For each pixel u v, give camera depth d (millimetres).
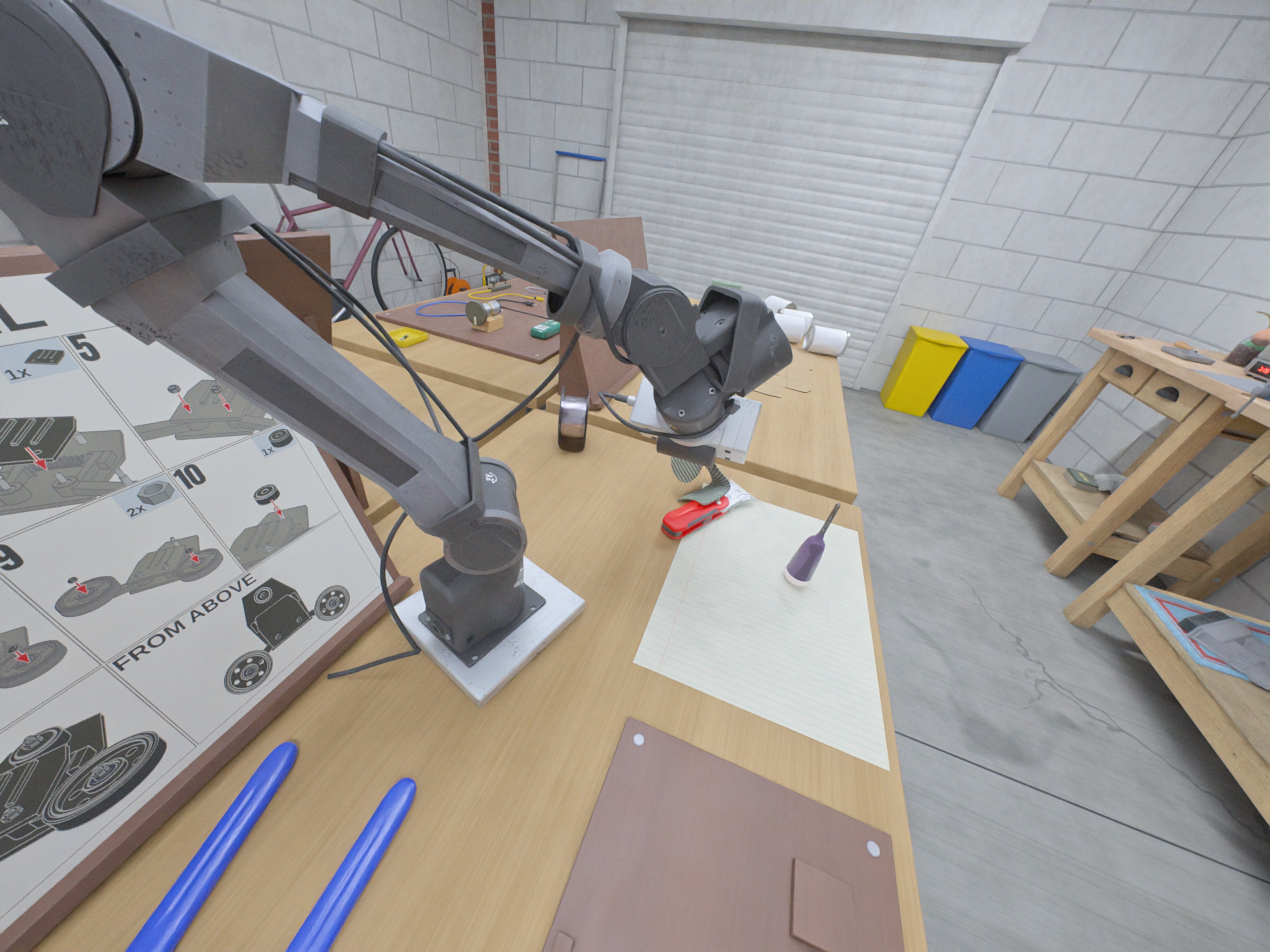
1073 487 2027
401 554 482
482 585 358
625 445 743
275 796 295
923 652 1439
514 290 1457
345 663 375
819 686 418
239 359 218
